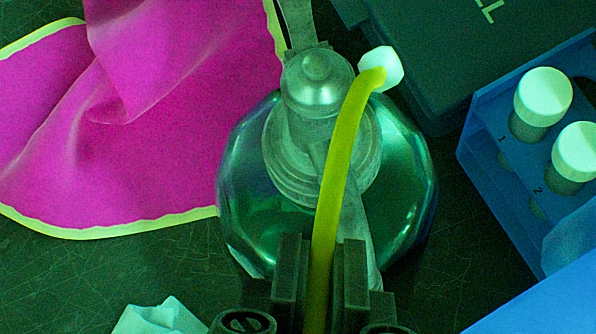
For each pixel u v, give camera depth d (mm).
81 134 514
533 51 481
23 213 501
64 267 499
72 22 534
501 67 480
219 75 527
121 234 502
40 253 502
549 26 485
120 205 507
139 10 508
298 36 283
